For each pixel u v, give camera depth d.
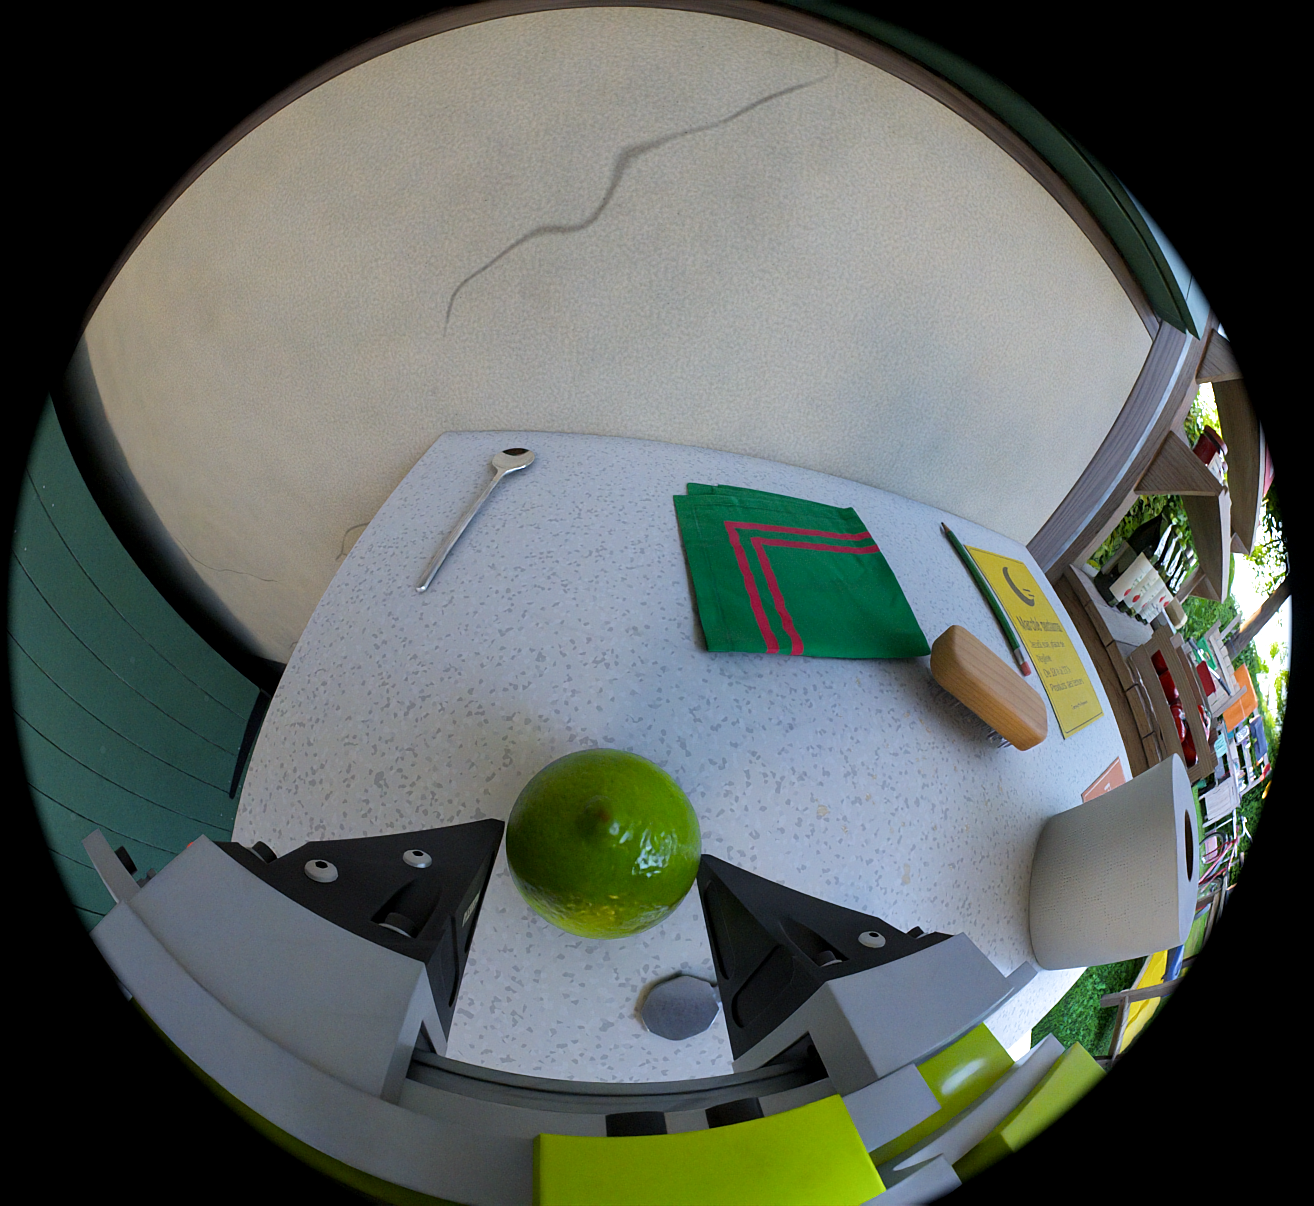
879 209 0.117
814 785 0.137
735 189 0.128
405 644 0.150
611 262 0.177
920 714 0.162
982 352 0.180
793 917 0.061
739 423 0.278
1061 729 0.164
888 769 0.143
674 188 0.131
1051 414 0.196
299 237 0.096
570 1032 0.072
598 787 0.076
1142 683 0.238
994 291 0.133
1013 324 0.147
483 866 0.065
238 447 0.234
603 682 0.154
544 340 0.222
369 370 0.217
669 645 0.170
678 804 0.081
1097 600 0.352
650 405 0.269
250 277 0.099
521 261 0.170
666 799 0.079
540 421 0.279
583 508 0.222
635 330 0.219
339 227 0.107
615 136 0.098
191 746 0.353
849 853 0.119
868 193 0.109
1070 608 0.411
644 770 0.085
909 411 0.245
